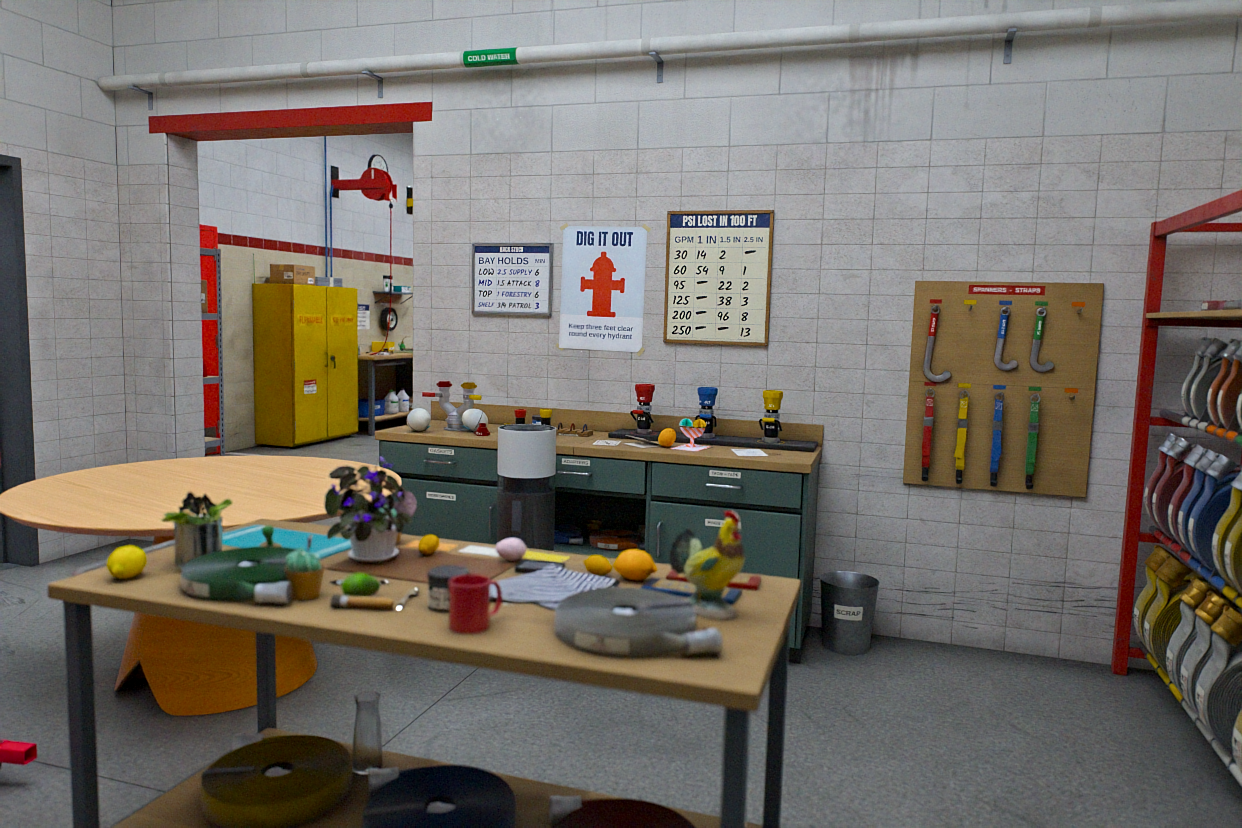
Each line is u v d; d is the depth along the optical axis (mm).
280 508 2975
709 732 3050
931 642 3967
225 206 8369
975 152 3729
